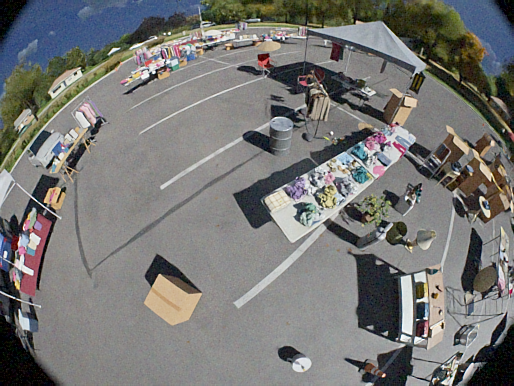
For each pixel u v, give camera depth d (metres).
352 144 3.855
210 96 5.518
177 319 1.472
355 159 2.762
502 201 1.341
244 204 2.967
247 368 1.347
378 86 6.497
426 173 3.247
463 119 5.858
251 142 3.927
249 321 1.820
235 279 2.204
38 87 6.481
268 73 6.309
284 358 1.443
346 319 1.723
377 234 1.923
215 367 1.329
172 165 3.576
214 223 2.755
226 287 2.128
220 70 7.336
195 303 1.901
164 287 1.661
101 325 1.366
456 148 2.621
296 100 5.140
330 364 1.292
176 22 35.069
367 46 3.193
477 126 5.773
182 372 1.192
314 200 2.298
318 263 2.304
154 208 2.919
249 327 1.764
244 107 4.910
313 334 1.647
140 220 2.753
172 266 2.282
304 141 3.916
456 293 1.363
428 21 9.719
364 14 17.222
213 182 3.267
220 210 2.902
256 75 6.616
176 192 3.139
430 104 6.120
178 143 4.026
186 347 1.495
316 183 2.381
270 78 6.355
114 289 1.883
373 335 1.464
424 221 2.498
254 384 1.160
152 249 2.430
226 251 2.467
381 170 2.576
